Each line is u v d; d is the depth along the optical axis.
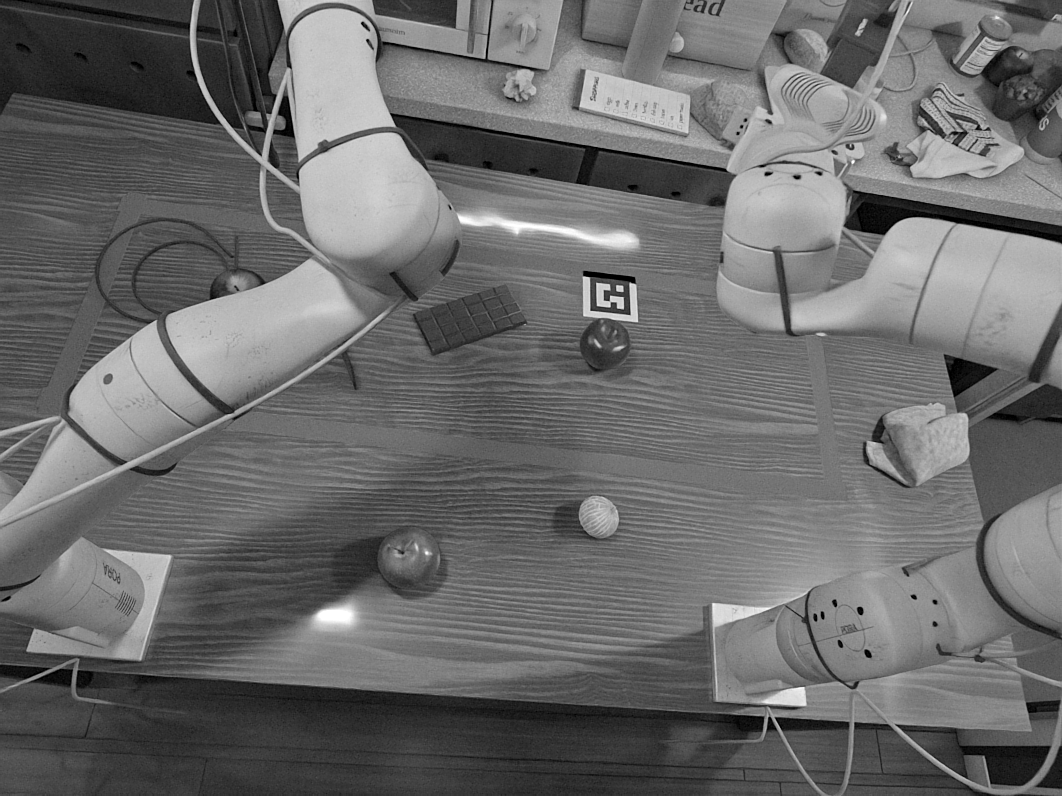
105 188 1.046
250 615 0.822
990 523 0.520
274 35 1.144
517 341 1.052
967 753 1.726
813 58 1.339
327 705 1.542
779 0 1.211
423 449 0.950
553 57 1.264
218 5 0.900
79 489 0.407
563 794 1.545
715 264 1.187
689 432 1.034
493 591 0.883
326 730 1.520
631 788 1.574
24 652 0.766
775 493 1.013
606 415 1.022
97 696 1.476
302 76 0.480
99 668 0.771
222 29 0.938
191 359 0.478
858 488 1.041
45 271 0.970
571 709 1.625
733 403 1.069
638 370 1.066
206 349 0.483
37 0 1.057
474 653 0.846
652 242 1.184
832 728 1.306
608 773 1.579
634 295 1.128
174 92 1.177
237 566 0.844
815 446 1.061
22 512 0.390
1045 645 0.509
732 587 0.939
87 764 1.419
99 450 0.479
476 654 0.846
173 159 1.091
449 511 0.919
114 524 0.840
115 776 1.418
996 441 2.182
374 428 0.951
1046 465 2.175
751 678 0.839
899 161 1.298
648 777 1.590
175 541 0.844
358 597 0.852
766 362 1.114
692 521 0.972
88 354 0.928
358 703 1.555
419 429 0.962
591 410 1.022
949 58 1.483
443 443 0.959
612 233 1.178
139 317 0.964
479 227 1.135
